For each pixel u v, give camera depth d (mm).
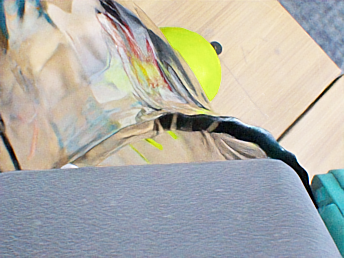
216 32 475
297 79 485
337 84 494
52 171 70
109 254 52
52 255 52
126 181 66
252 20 486
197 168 69
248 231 54
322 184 153
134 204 61
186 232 55
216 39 474
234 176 66
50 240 54
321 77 491
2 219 59
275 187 63
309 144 473
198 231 55
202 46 409
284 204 59
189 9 473
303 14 1600
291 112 476
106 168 70
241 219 57
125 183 66
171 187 64
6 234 56
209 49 413
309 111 481
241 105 466
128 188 64
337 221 135
